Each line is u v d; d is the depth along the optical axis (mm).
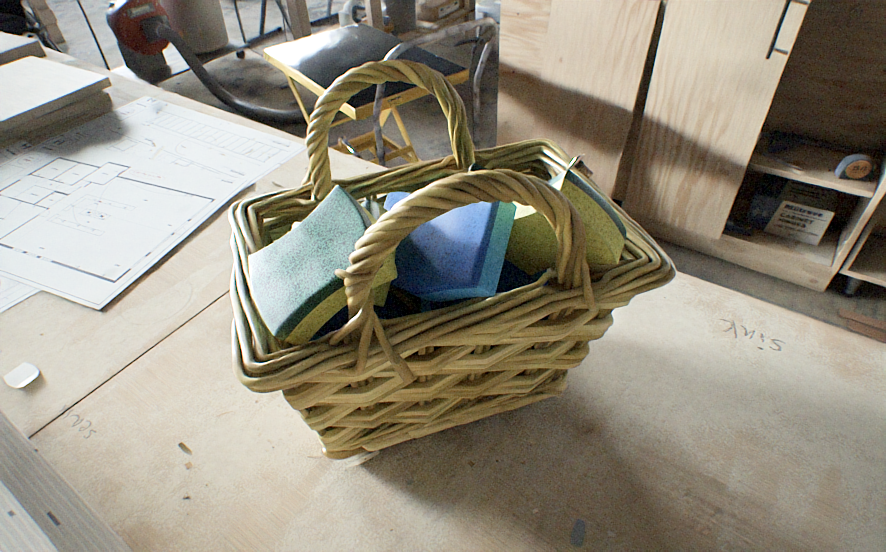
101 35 4397
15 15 3008
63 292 643
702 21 1583
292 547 413
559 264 353
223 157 870
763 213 1899
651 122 1841
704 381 506
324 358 326
